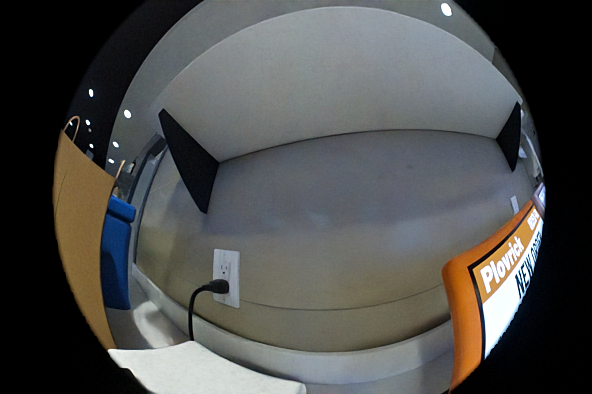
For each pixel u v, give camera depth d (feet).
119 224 0.547
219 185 1.110
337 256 0.676
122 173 2.516
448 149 0.686
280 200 0.893
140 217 1.493
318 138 1.023
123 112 2.538
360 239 0.678
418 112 0.683
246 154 1.166
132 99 2.367
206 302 0.716
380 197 0.733
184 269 0.873
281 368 0.391
